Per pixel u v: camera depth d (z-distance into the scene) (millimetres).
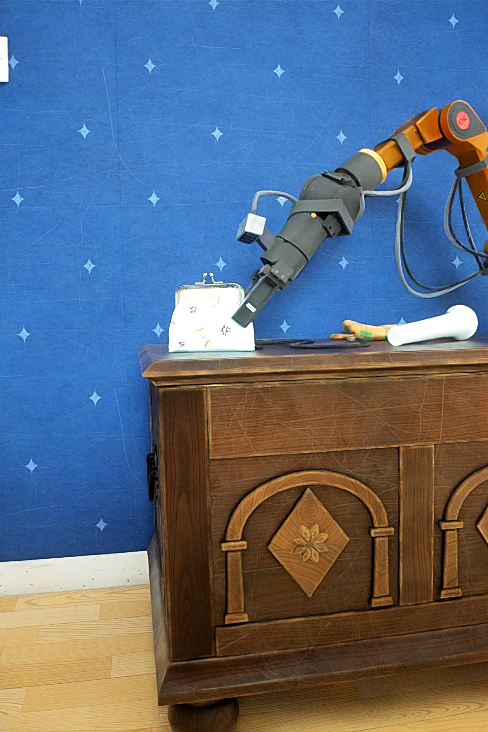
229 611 762
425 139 926
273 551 769
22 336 1222
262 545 771
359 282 1335
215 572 763
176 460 741
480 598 827
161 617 888
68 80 1200
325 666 783
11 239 1204
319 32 1279
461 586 825
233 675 764
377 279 1342
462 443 809
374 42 1301
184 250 1265
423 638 813
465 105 934
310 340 1100
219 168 1265
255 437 755
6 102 1183
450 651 812
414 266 1355
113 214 1235
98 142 1219
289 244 856
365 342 953
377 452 789
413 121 933
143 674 957
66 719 846
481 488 819
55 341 1234
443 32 1326
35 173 1203
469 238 1069
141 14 1214
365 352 773
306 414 764
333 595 793
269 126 1276
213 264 1278
